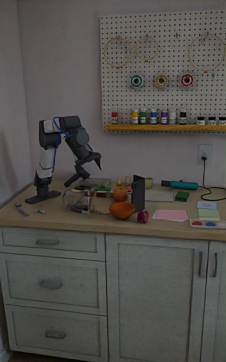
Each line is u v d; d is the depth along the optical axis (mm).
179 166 2045
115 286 1663
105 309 1718
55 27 1941
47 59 2004
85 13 1888
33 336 1872
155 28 1809
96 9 1871
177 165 2046
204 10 1740
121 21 1831
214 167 2007
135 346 1758
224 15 1730
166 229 1498
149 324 1700
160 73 1872
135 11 1836
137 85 1862
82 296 1728
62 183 2135
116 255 1610
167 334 1697
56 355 1873
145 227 1520
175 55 1830
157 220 1587
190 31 1781
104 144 2093
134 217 1624
